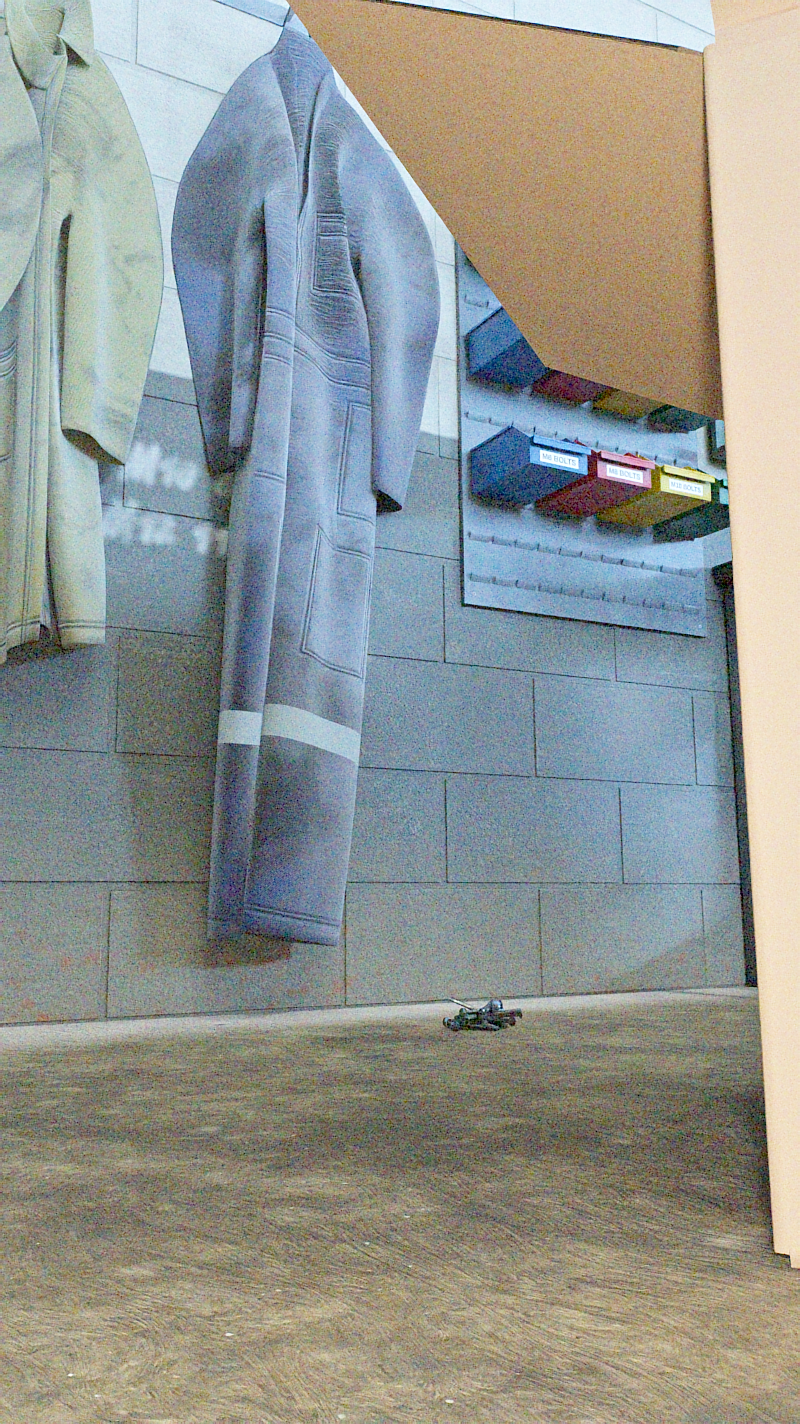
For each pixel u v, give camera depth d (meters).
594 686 2.277
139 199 1.886
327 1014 1.812
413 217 2.163
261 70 2.035
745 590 0.573
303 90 2.080
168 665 1.860
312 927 1.793
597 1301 0.483
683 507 2.248
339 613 1.930
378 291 2.061
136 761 1.813
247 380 1.878
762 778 0.556
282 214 1.901
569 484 2.156
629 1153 0.771
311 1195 0.666
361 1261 0.541
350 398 2.021
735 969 2.343
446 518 2.167
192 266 1.983
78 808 1.755
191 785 1.847
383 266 2.085
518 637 2.205
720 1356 0.423
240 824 1.768
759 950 0.546
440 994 2.008
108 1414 0.379
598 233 0.908
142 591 1.857
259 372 1.919
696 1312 0.469
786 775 0.552
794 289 0.585
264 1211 0.632
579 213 0.889
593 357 1.200
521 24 0.687
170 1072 1.179
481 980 2.052
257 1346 0.437
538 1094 1.018
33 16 1.880
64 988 1.706
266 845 1.761
